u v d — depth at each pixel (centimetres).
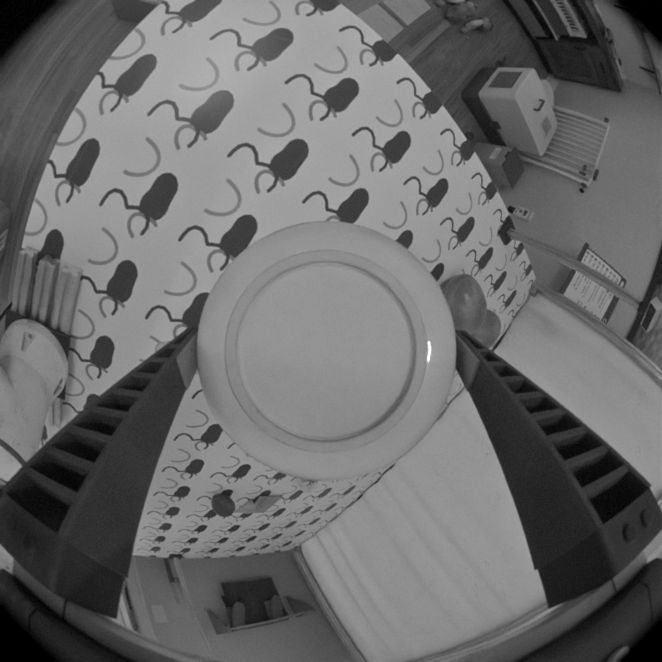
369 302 8.1
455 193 54.3
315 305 8.1
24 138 44.2
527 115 106.0
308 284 8.1
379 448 7.8
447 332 8.2
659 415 45.4
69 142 20.2
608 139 98.9
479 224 62.4
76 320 33.6
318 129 36.8
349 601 100.6
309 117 35.1
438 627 67.6
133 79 20.2
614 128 93.1
